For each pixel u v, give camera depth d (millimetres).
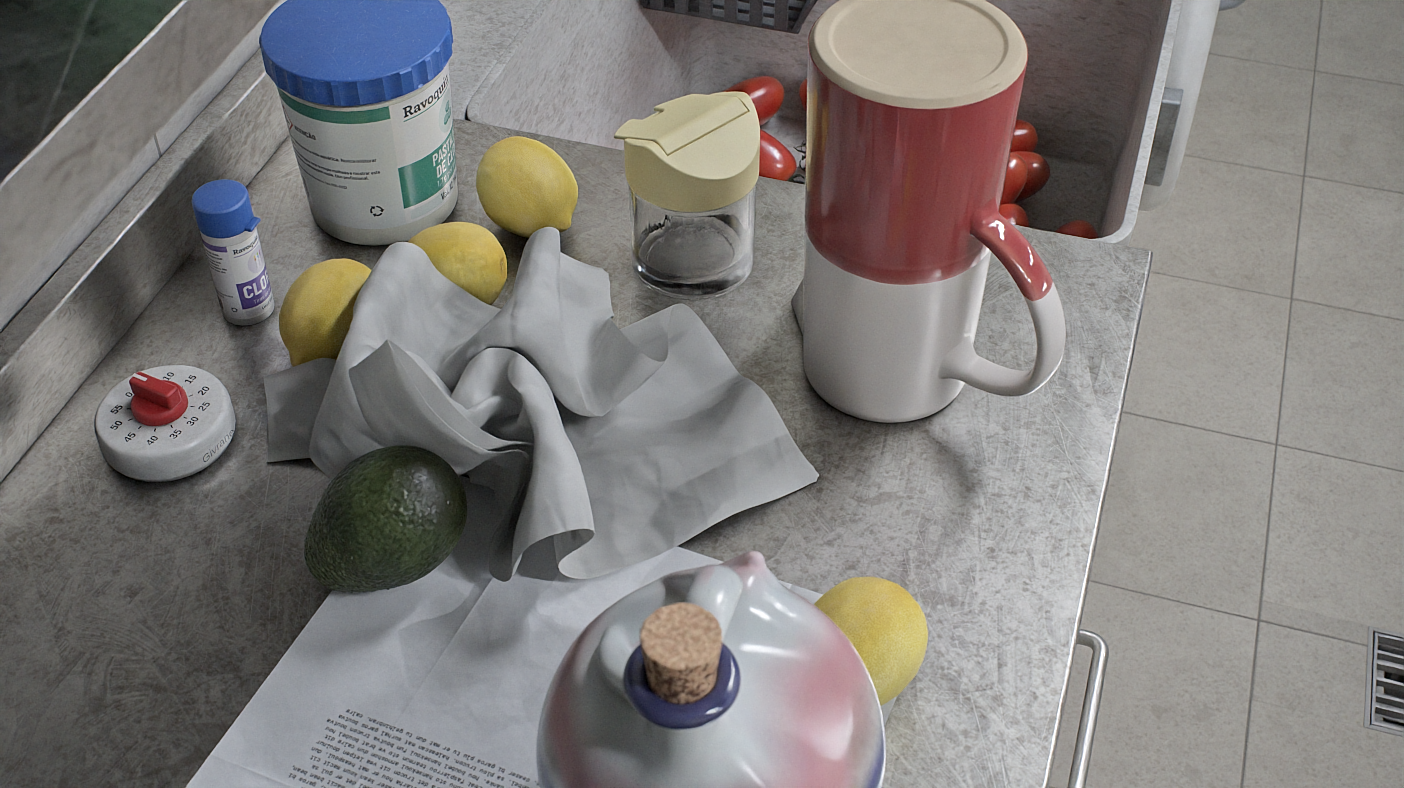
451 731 825
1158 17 1545
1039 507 928
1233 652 1962
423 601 882
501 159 1062
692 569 686
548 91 1368
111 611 879
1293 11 2945
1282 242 2495
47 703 838
